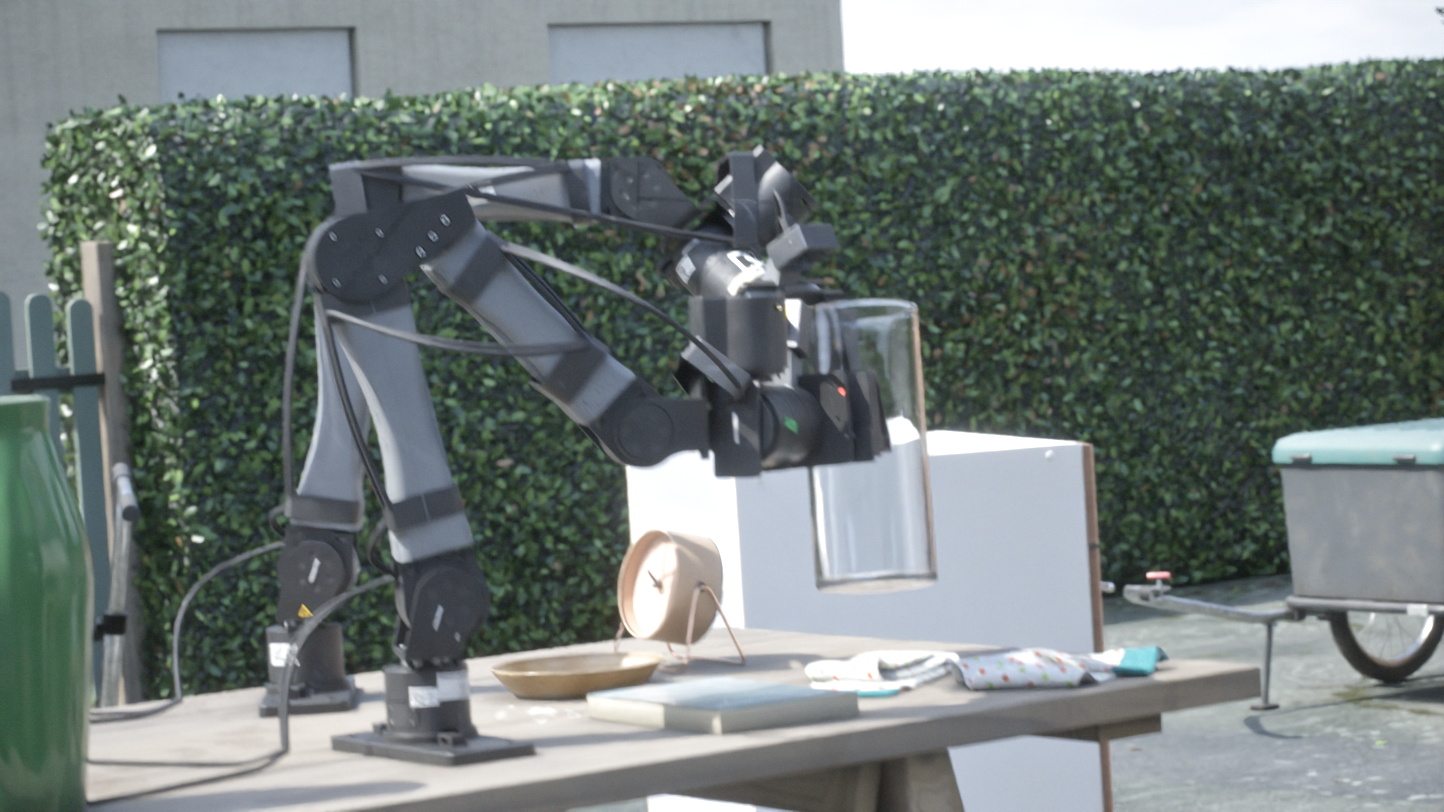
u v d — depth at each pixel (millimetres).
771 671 3220
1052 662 3040
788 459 2885
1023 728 2893
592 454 10233
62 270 9949
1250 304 11691
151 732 3056
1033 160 11176
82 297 9889
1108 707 2945
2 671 2525
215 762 2801
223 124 9633
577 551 10218
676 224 3159
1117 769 7721
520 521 10108
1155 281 11475
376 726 2855
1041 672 2968
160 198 9494
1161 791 7377
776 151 10611
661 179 3157
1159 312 11471
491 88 10196
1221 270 11607
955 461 5116
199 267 9523
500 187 3159
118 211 9686
